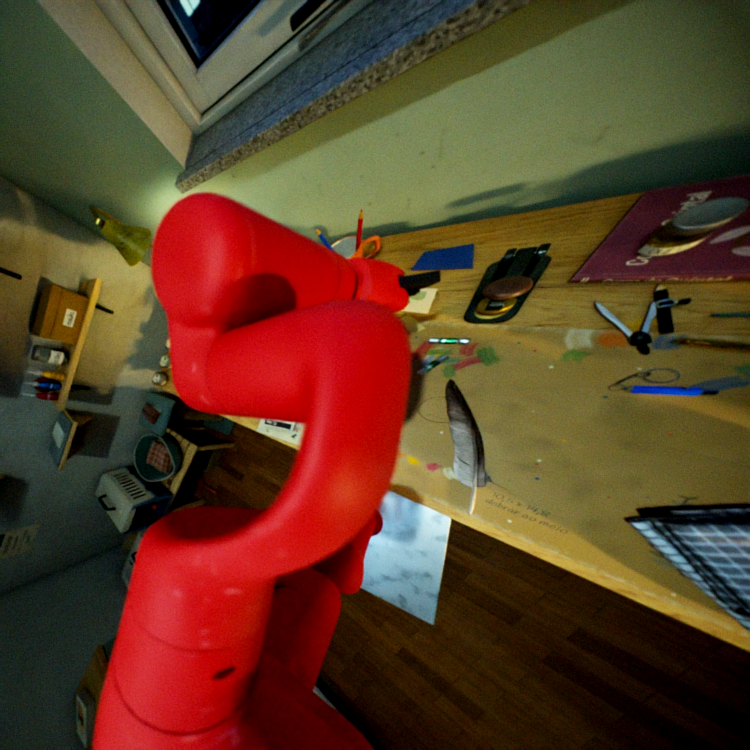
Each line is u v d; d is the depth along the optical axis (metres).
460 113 0.284
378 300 0.183
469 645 0.824
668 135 0.256
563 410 0.319
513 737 0.742
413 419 0.422
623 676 0.640
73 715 0.989
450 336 0.403
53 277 0.857
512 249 0.338
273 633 0.246
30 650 1.149
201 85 0.385
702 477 0.255
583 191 0.328
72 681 1.085
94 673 0.945
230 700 0.099
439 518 0.517
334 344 0.072
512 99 0.261
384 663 0.965
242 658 0.102
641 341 0.283
